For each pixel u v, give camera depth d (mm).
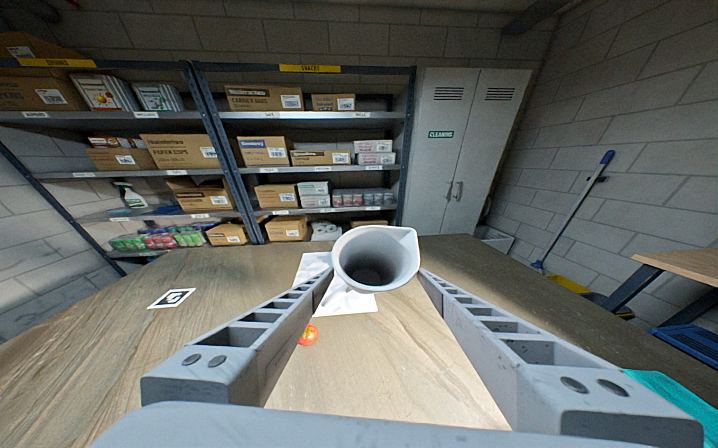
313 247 988
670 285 896
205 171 1092
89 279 1247
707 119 774
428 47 1236
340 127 1314
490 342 64
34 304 1020
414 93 1050
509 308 566
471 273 740
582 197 1144
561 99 1256
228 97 968
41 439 315
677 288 878
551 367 50
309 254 915
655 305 944
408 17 1153
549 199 1378
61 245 1136
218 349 60
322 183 1260
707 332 728
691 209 826
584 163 1168
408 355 437
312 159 1157
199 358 56
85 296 1221
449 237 1077
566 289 641
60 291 1116
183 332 508
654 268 605
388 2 1093
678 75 830
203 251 969
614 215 1059
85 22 1034
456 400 354
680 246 861
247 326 74
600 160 1096
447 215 1376
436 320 529
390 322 526
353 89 1314
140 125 1105
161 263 861
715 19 741
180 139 1070
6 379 404
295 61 1206
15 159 967
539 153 1419
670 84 851
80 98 961
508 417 56
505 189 1732
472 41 1243
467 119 1049
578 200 1160
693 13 784
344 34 1163
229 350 59
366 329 506
